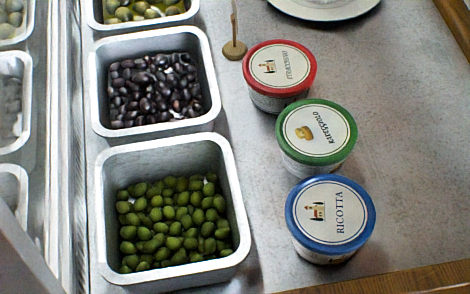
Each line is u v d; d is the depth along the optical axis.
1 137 0.691
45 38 0.777
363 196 0.652
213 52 0.874
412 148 0.757
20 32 0.798
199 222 0.676
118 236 0.679
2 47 0.782
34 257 0.447
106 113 0.764
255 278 0.660
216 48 0.879
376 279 0.622
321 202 0.650
